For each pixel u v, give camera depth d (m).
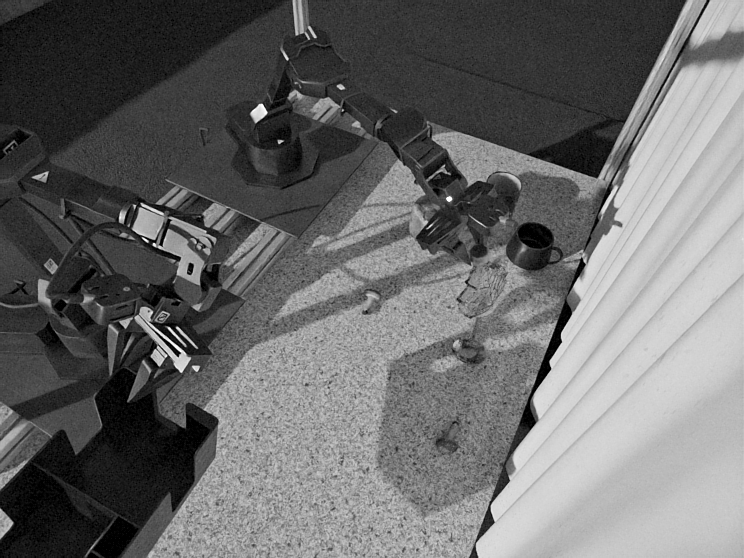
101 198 0.603
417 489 0.858
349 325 1.050
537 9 3.528
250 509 0.834
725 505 0.210
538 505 0.541
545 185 1.318
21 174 0.607
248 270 1.081
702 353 0.289
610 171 1.274
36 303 0.916
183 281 0.584
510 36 3.298
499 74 3.027
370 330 1.044
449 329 1.049
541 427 0.723
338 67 0.891
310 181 1.242
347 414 0.935
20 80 2.893
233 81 2.928
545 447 0.607
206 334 0.978
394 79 2.883
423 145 0.761
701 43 0.838
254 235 1.194
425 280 1.124
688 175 0.533
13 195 0.615
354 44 3.200
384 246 1.182
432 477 0.870
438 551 0.803
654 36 3.334
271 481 0.861
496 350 1.022
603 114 2.806
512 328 1.054
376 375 0.984
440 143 1.412
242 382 0.969
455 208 0.783
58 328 0.885
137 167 2.471
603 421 0.401
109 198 0.604
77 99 2.795
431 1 3.568
